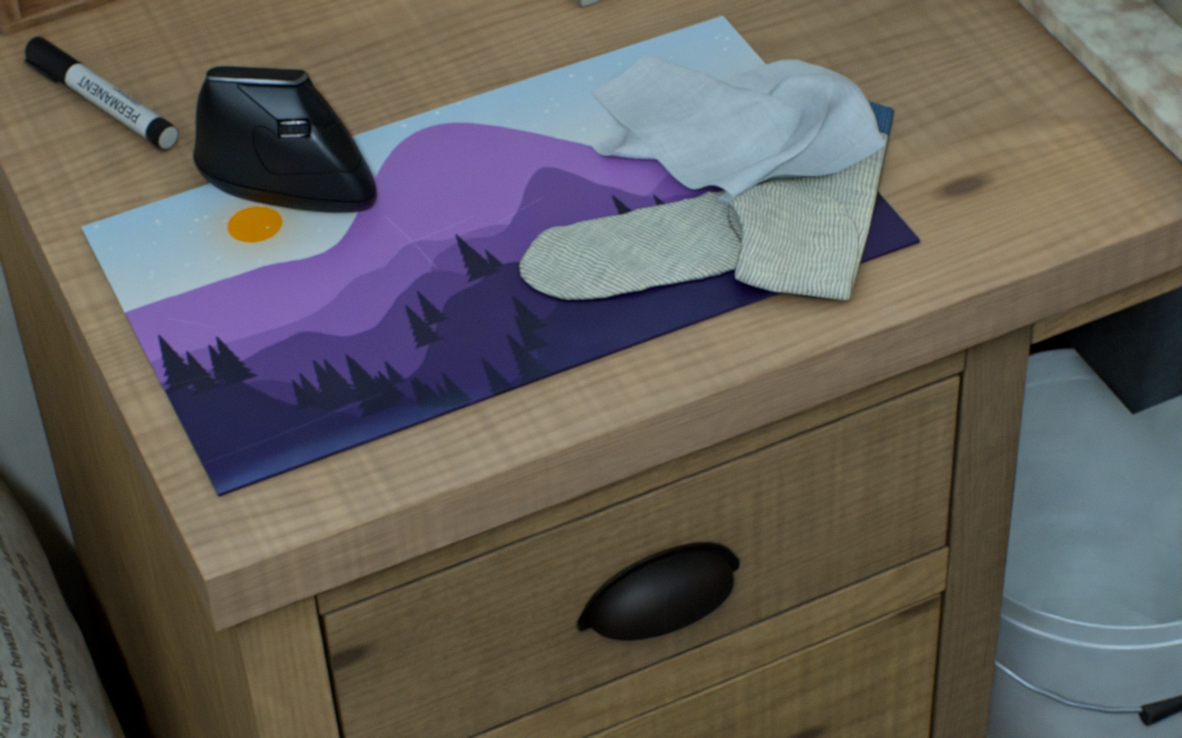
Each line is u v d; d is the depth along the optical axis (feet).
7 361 6.482
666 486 4.756
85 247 4.887
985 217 4.834
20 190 5.017
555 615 4.843
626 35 5.279
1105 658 6.195
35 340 6.095
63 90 5.237
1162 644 6.147
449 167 4.991
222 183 4.925
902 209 4.860
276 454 4.464
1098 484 7.051
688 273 4.730
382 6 5.388
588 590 4.839
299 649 4.588
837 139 4.966
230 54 5.295
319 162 4.830
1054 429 6.929
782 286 4.675
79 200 4.986
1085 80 5.114
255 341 4.668
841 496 4.998
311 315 4.711
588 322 4.665
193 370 4.622
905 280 4.720
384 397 4.552
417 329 4.672
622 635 4.858
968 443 5.071
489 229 4.857
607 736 5.157
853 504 5.031
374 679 4.730
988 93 5.097
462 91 5.171
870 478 5.002
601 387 4.557
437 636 4.731
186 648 5.303
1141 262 4.843
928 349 4.725
